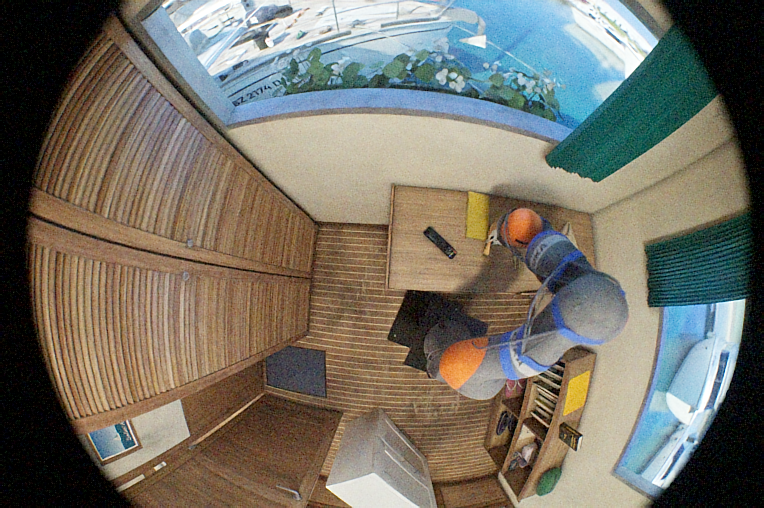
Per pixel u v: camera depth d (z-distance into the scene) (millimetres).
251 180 774
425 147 692
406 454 1166
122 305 220
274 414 1202
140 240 287
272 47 1554
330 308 1626
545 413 930
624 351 586
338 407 1469
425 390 1501
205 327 530
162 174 335
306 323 1501
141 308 282
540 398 1036
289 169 869
